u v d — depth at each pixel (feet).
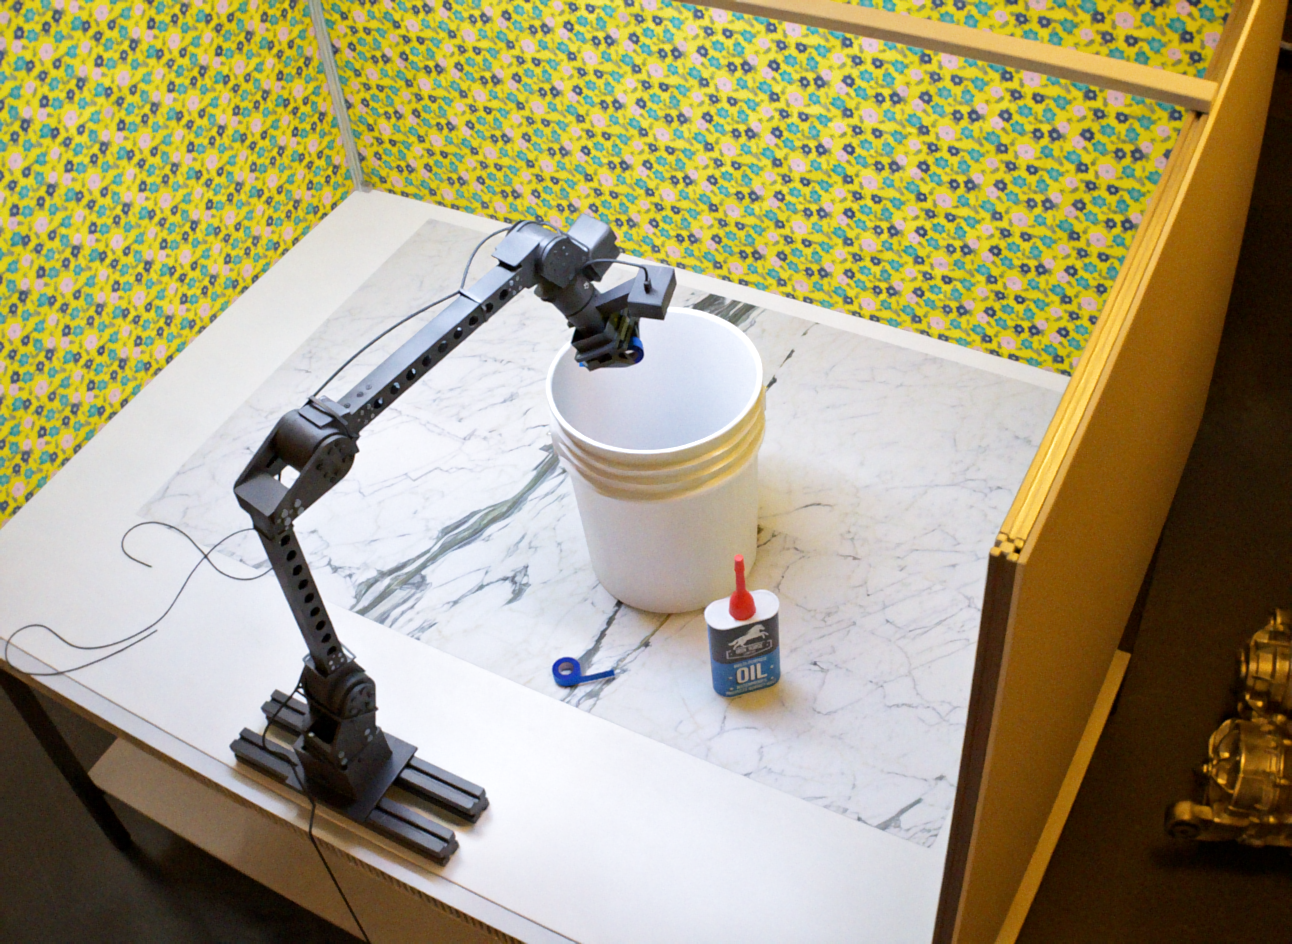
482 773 6.579
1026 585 3.125
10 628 7.444
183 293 8.863
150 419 8.561
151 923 9.169
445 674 7.008
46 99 7.406
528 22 8.348
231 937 9.066
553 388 6.678
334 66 9.404
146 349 8.708
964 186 7.605
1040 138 7.158
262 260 9.453
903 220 7.972
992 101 7.157
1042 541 3.150
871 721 6.590
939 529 7.383
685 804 6.370
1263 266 12.998
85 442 8.451
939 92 7.284
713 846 6.203
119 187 8.101
